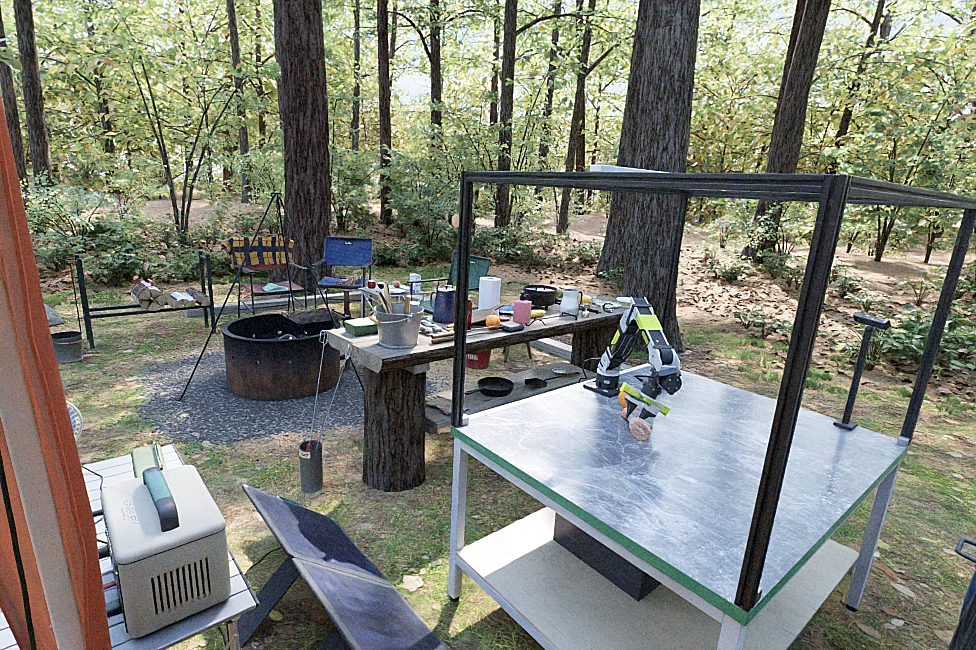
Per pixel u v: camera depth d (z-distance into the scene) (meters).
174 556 1.004
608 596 1.701
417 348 2.396
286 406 3.529
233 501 2.464
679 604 1.683
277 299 6.271
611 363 2.104
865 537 1.931
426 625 1.809
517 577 1.763
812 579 1.829
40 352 0.578
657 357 1.707
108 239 9.173
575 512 1.363
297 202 6.844
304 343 3.601
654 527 1.279
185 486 1.170
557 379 3.389
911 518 2.626
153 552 0.977
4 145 0.507
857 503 1.470
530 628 1.589
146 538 0.997
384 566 2.098
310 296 6.533
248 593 1.134
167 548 0.992
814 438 1.823
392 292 5.358
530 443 1.675
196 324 5.366
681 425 1.870
